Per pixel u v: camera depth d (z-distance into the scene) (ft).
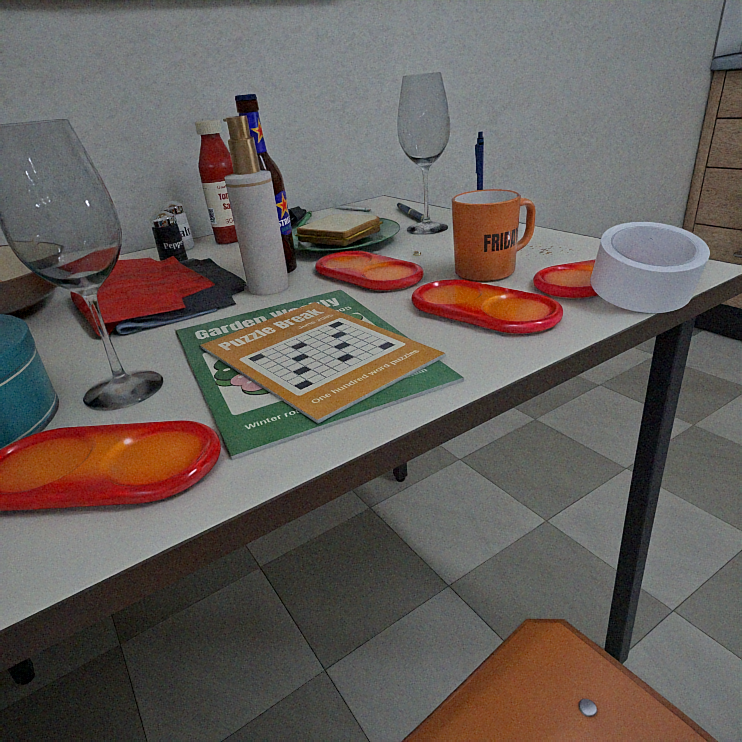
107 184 3.070
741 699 3.098
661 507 4.370
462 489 4.738
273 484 1.243
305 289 2.364
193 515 1.178
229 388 1.626
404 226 3.144
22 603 1.018
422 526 4.402
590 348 1.682
